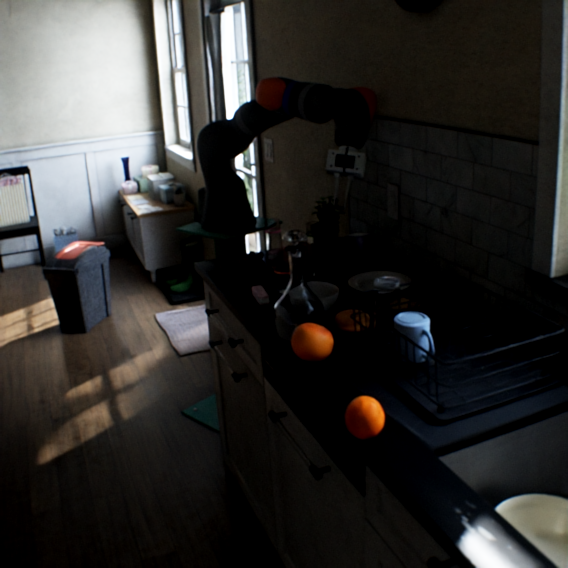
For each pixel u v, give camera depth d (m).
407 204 2.087
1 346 3.932
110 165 5.612
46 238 5.573
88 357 3.736
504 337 1.593
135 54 5.416
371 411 1.177
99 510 2.425
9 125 5.181
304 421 1.547
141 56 5.441
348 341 1.614
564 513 1.220
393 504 1.176
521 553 0.898
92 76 5.332
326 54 2.448
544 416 1.280
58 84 5.241
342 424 1.267
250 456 2.156
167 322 4.164
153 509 2.427
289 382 1.602
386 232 2.253
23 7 4.945
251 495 2.232
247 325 1.781
